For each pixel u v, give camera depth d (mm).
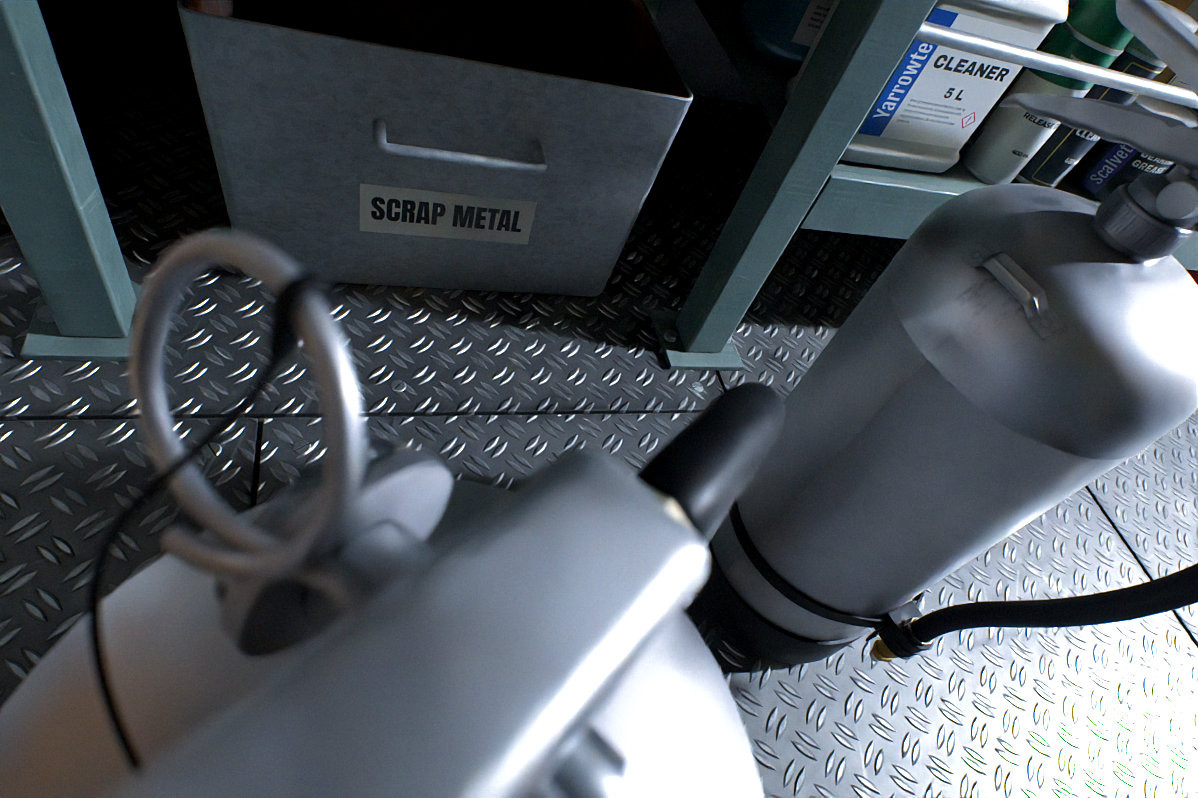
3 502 506
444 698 57
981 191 390
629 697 143
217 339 644
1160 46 321
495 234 710
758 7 810
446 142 614
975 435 369
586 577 69
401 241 697
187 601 135
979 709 641
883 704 615
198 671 124
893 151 707
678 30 1159
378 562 98
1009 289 329
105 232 551
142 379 83
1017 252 344
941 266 365
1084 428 342
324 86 549
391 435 636
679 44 1179
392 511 103
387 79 555
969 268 352
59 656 133
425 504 112
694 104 1232
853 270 1046
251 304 680
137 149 763
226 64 520
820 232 1087
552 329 781
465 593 63
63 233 513
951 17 599
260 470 578
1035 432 352
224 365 629
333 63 536
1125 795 630
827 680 613
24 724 122
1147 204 332
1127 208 338
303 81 542
